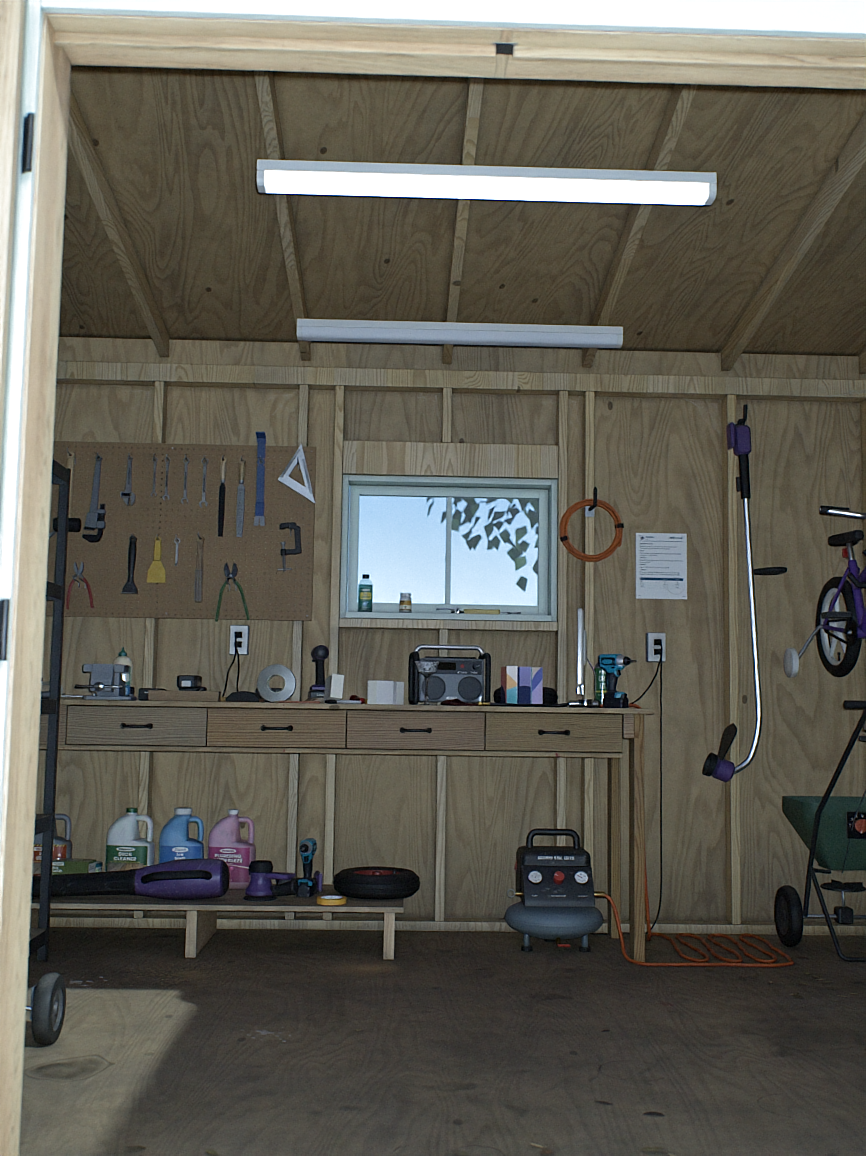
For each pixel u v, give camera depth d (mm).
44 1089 2803
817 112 3632
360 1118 2642
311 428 5121
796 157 3853
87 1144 2461
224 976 3985
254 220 4249
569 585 5087
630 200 3193
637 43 1940
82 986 3814
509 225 4262
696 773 5024
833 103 3590
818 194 4022
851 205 4115
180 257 4501
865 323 4954
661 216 4195
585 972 4131
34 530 1875
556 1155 2442
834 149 3810
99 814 4934
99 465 4930
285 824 4952
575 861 4530
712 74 2031
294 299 4622
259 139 3793
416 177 3140
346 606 5055
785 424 5185
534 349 5185
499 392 5130
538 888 4439
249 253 4468
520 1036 3318
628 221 4183
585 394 5084
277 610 4925
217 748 4343
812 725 5059
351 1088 2847
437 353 5170
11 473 1793
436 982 3947
